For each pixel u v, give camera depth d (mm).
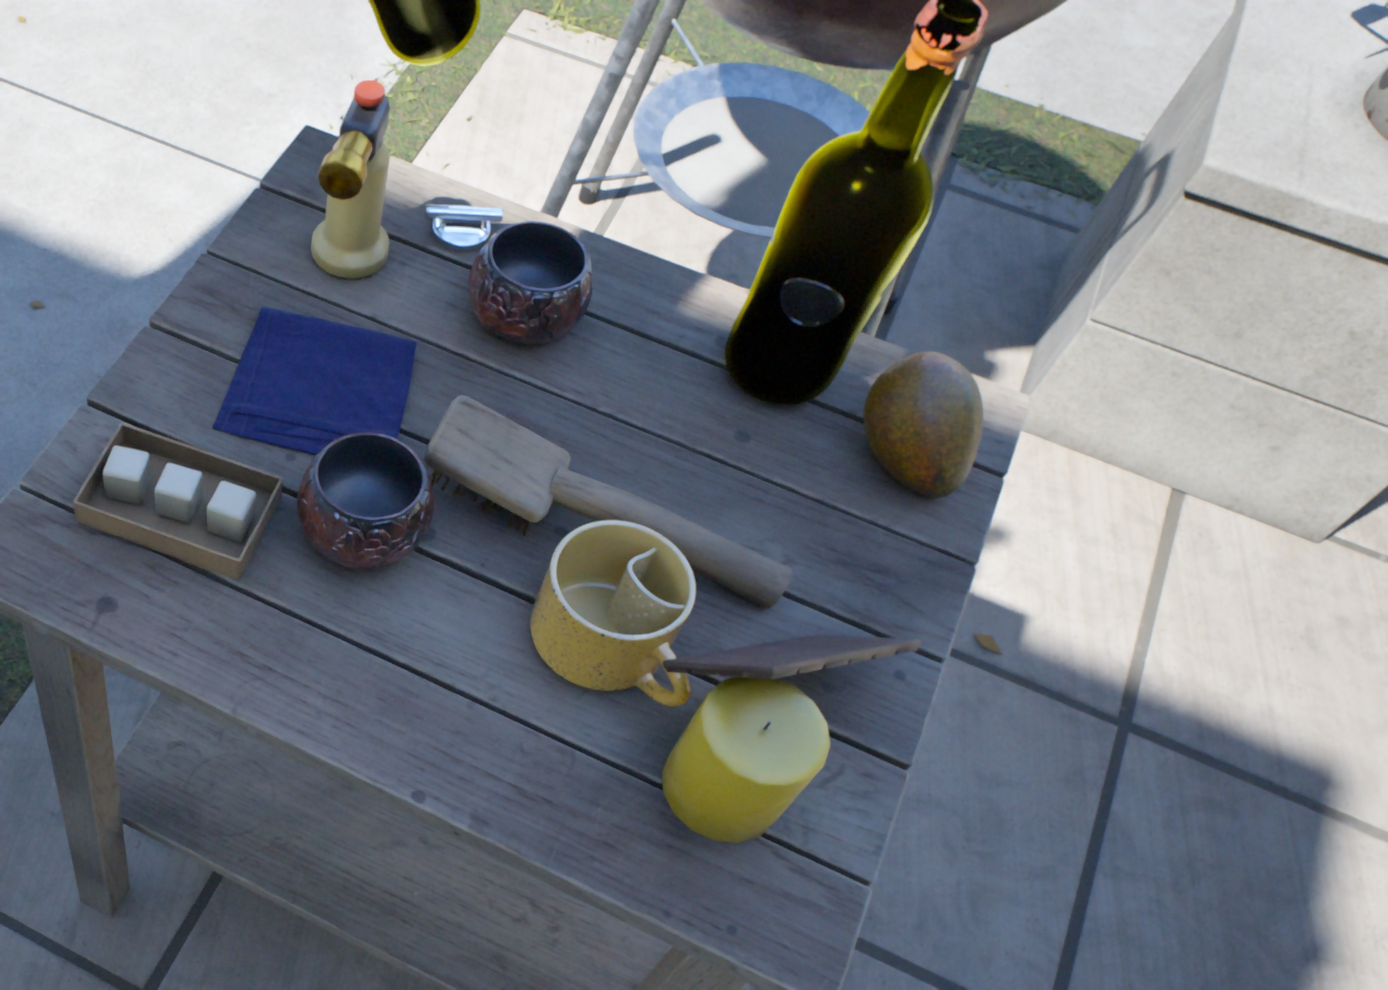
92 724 1087
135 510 920
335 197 938
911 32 1215
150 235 1947
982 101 2150
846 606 898
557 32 2213
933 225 2003
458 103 2117
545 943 1237
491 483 891
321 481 916
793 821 819
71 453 949
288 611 891
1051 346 1770
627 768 837
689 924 782
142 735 1335
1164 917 1456
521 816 815
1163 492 1753
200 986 1391
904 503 945
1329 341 1523
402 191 1093
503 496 893
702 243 1970
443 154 2055
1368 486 1628
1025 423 1789
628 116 1846
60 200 1979
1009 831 1503
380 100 935
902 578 911
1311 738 1574
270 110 2094
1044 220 2016
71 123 2067
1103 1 2293
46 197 1982
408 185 1097
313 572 903
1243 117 1476
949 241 1986
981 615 1649
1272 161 1440
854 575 911
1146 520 1729
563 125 2095
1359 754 1565
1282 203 1432
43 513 920
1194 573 1690
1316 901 1469
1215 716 1586
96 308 1871
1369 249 1425
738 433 974
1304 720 1586
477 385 989
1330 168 1437
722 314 1032
